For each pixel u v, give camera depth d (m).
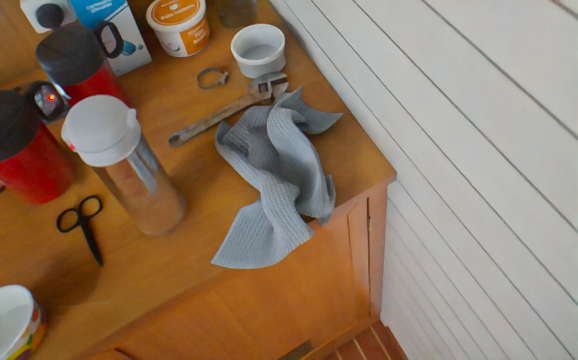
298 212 0.555
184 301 0.571
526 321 0.471
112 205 0.597
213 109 0.727
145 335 0.574
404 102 0.537
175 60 0.806
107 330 0.484
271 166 0.633
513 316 0.495
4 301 0.482
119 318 0.493
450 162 0.491
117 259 0.543
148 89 0.755
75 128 0.430
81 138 0.427
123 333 0.496
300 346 0.984
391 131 0.607
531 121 0.346
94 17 0.691
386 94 0.575
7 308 0.489
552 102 0.319
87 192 0.610
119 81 0.701
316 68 0.797
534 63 0.321
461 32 0.386
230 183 0.629
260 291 0.690
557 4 0.285
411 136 0.556
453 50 0.407
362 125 0.703
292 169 0.637
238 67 0.796
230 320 0.694
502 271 0.480
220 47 0.832
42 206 0.592
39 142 0.551
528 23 0.312
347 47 0.633
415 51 0.468
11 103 0.525
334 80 0.740
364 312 1.088
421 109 0.505
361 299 1.004
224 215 0.593
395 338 1.155
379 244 0.846
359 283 0.924
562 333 0.415
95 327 0.486
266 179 0.570
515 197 0.403
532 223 0.394
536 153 0.355
